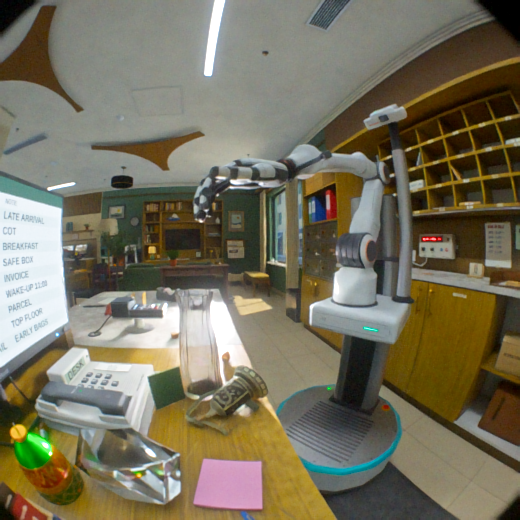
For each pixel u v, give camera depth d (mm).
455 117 722
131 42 891
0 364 133
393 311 555
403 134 1171
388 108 525
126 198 5229
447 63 614
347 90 1772
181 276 3179
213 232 5940
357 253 617
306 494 152
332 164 556
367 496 473
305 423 798
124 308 641
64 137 2009
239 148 3622
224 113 2435
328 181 2175
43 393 189
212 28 945
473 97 491
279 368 1775
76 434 184
